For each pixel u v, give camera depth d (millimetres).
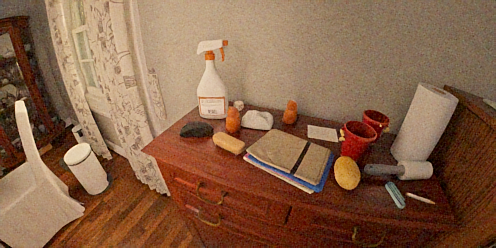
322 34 541
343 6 467
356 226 339
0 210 470
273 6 553
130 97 878
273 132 531
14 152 1169
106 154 1595
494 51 267
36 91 1378
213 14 643
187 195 556
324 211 324
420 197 296
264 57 661
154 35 795
